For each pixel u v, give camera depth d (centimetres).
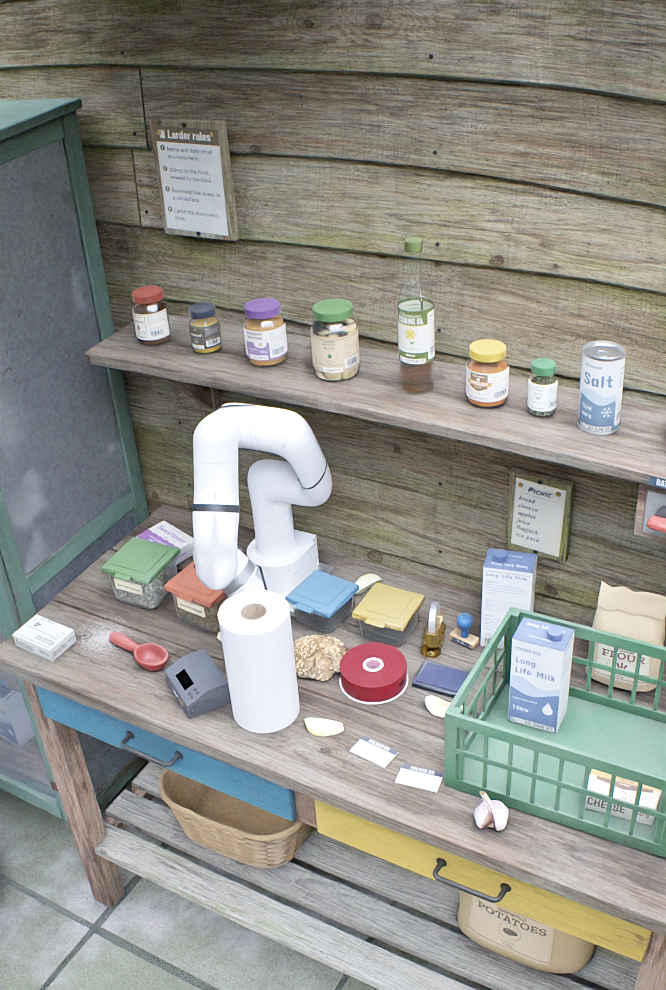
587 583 207.5
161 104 194.1
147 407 246.6
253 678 187.7
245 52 177.5
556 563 209.1
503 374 174.0
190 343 209.7
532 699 185.1
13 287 204.8
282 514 214.6
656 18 137.3
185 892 247.4
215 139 188.9
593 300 172.3
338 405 184.8
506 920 214.9
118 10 185.5
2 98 213.4
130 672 212.9
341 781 185.3
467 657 206.2
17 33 200.4
